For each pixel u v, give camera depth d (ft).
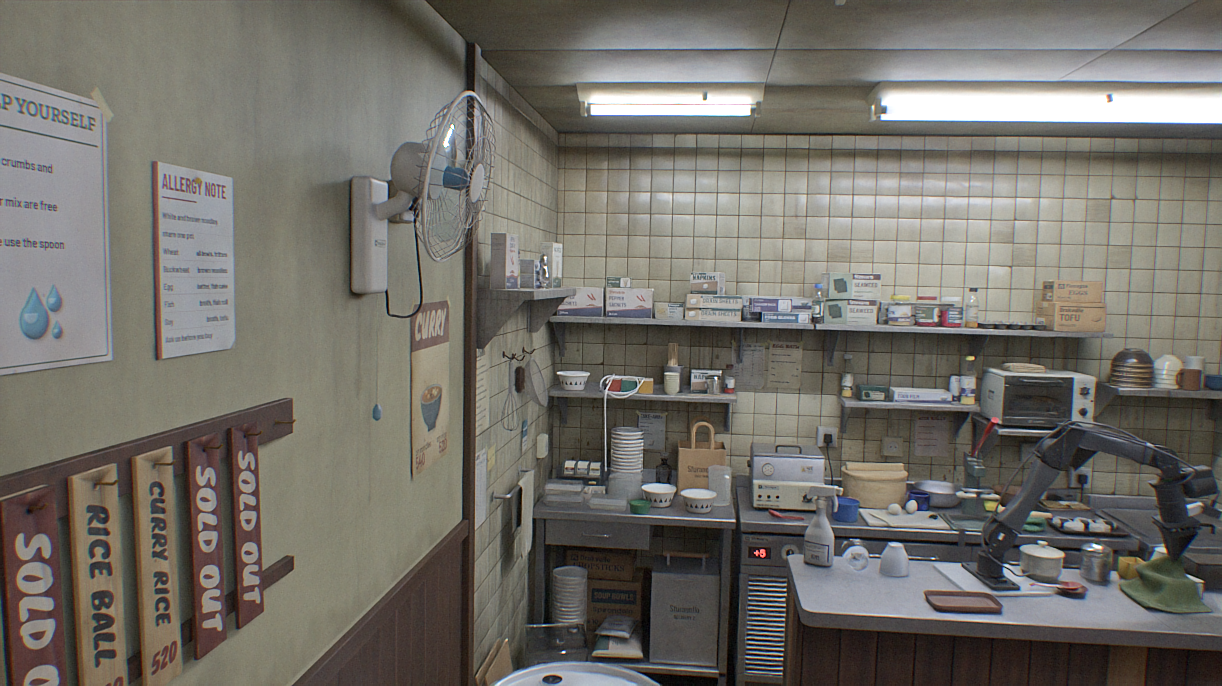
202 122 3.816
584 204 12.815
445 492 7.671
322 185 5.032
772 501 11.469
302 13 4.709
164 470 3.494
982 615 6.625
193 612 3.716
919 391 12.315
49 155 2.917
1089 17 6.675
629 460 12.405
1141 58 7.813
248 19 4.163
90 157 3.114
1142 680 6.840
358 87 5.495
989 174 12.151
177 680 3.756
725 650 11.256
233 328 4.103
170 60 3.571
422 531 7.064
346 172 5.359
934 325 11.736
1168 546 7.056
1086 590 7.087
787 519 11.110
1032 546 7.590
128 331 3.369
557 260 10.518
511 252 8.508
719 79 9.107
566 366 13.027
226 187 4.012
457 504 8.063
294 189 4.692
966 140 12.147
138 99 3.379
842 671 7.105
